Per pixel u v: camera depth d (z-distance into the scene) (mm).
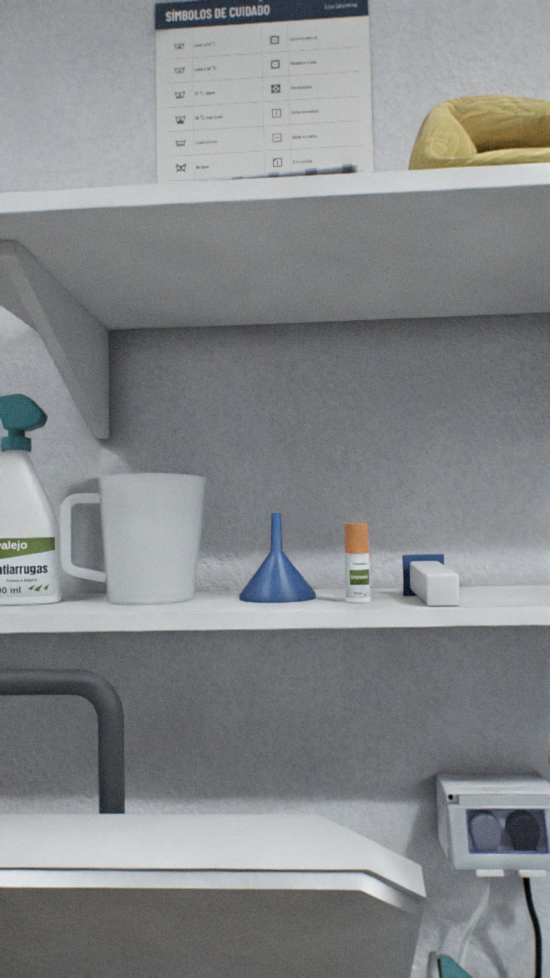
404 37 853
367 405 827
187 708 817
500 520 809
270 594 679
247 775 808
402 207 538
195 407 840
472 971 779
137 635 826
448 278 696
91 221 550
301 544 821
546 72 839
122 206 528
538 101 535
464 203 534
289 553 821
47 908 424
